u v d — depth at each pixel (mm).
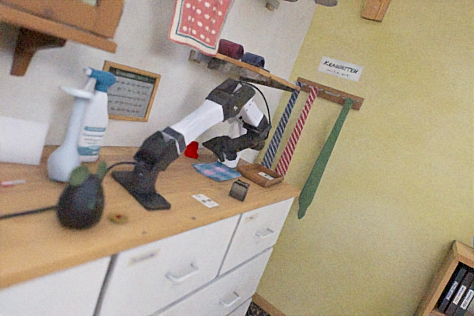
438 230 1559
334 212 1813
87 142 877
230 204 985
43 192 684
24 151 762
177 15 876
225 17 1018
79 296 596
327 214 1832
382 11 1675
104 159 972
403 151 1642
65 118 945
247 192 1147
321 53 1865
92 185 596
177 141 841
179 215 801
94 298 632
